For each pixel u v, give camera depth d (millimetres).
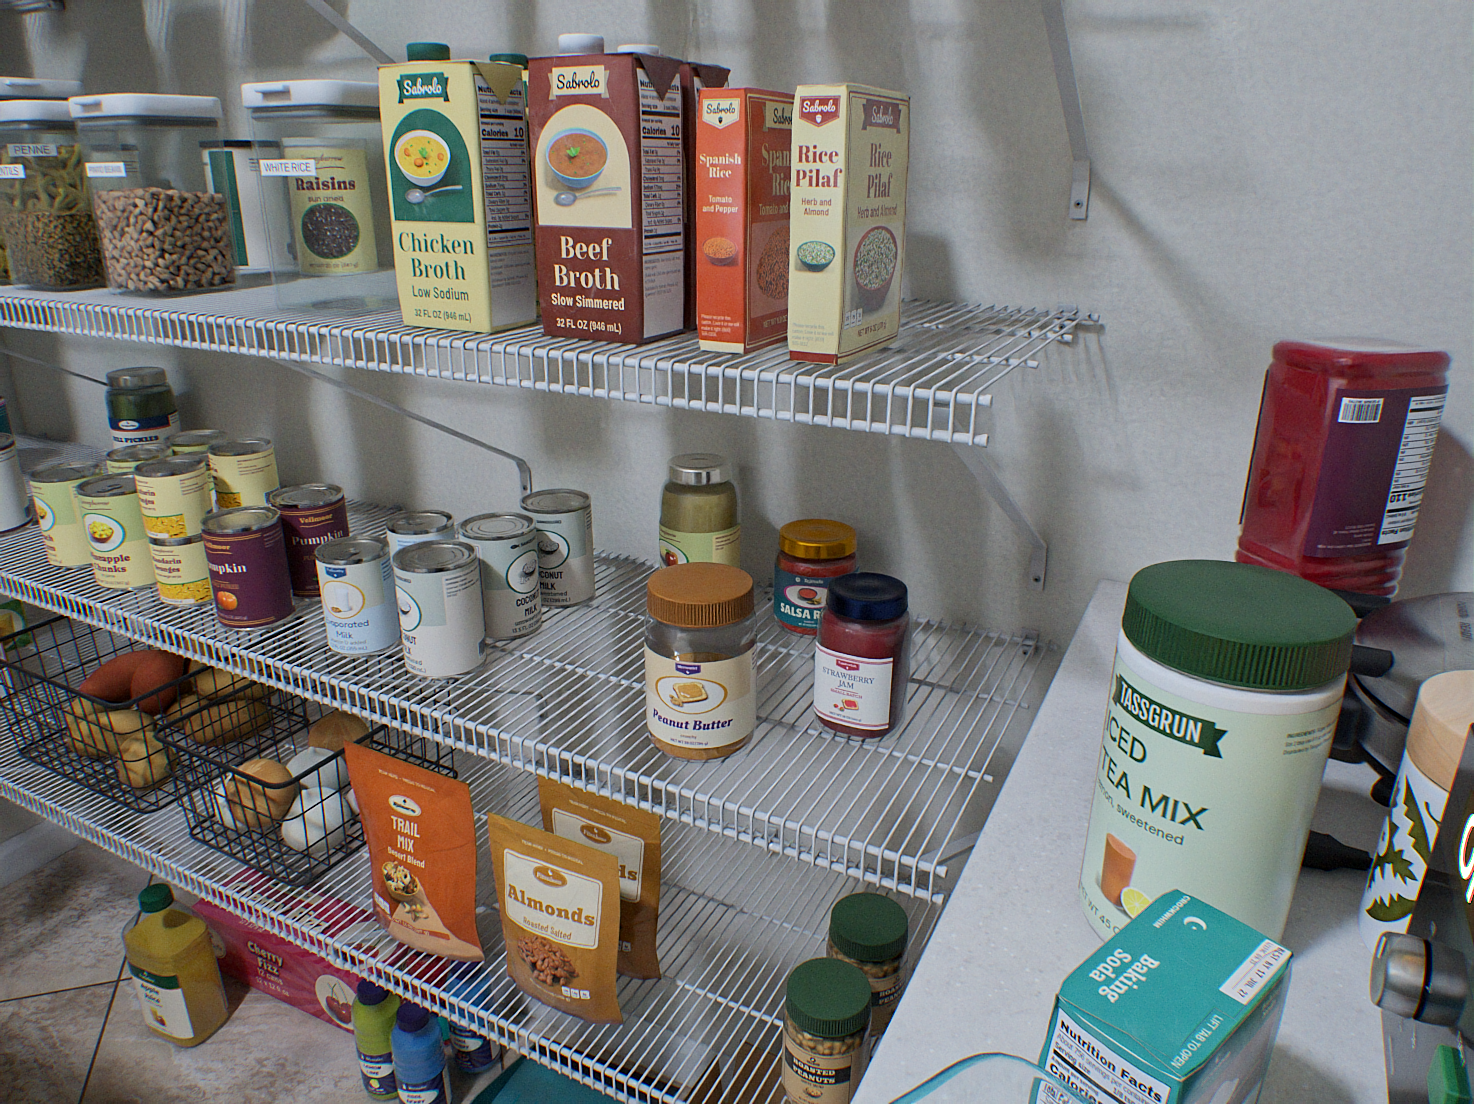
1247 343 872
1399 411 712
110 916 1824
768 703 1229
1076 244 910
